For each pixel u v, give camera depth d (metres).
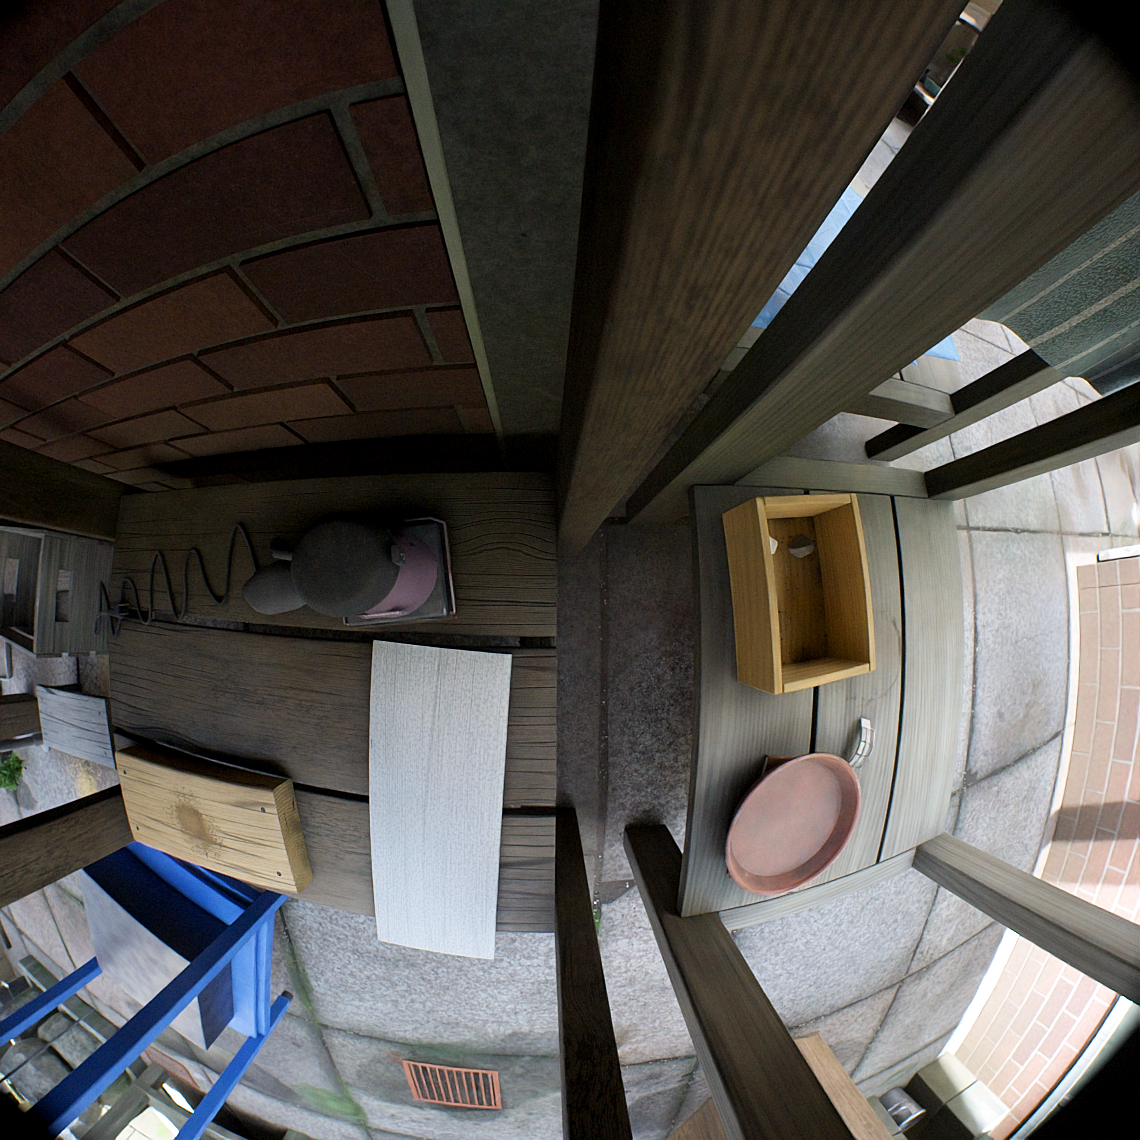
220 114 0.079
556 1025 0.455
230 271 0.175
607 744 0.555
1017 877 0.172
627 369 0.108
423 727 0.355
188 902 0.350
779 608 0.357
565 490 0.264
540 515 0.397
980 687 0.547
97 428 0.321
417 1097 0.392
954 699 0.342
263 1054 0.395
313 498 0.401
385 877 0.328
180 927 0.298
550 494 0.401
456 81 0.093
